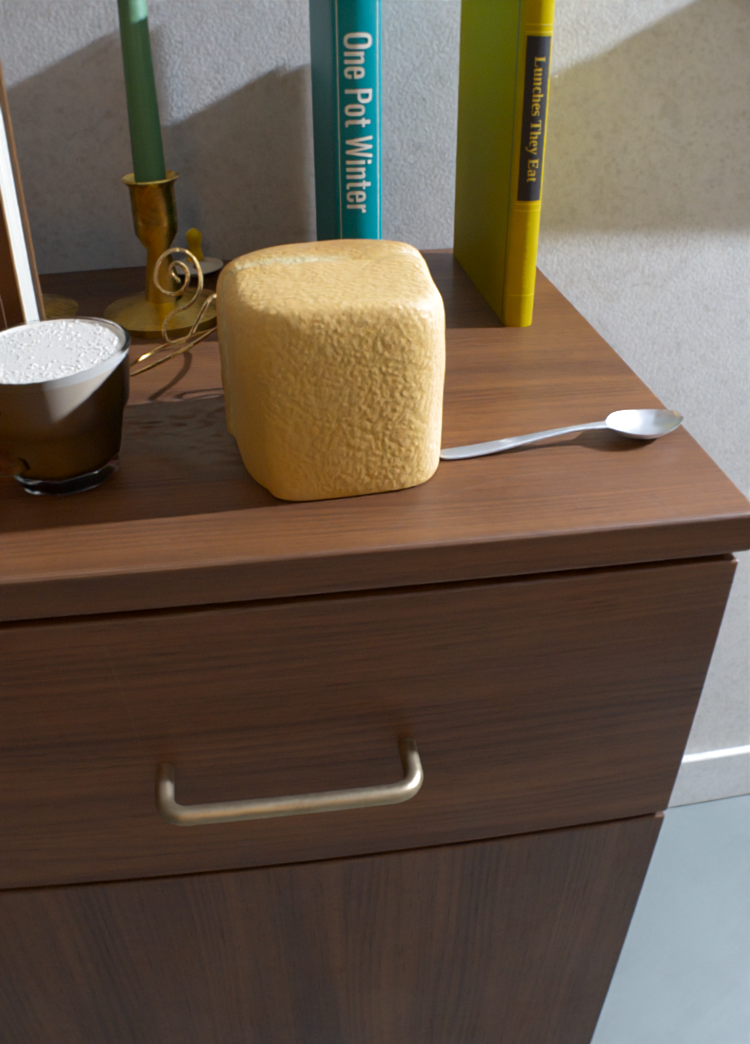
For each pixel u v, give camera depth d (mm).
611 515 426
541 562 424
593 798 530
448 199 761
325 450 423
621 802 537
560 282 817
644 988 1038
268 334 391
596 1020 701
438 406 440
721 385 902
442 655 447
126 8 527
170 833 493
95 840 489
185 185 724
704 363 885
